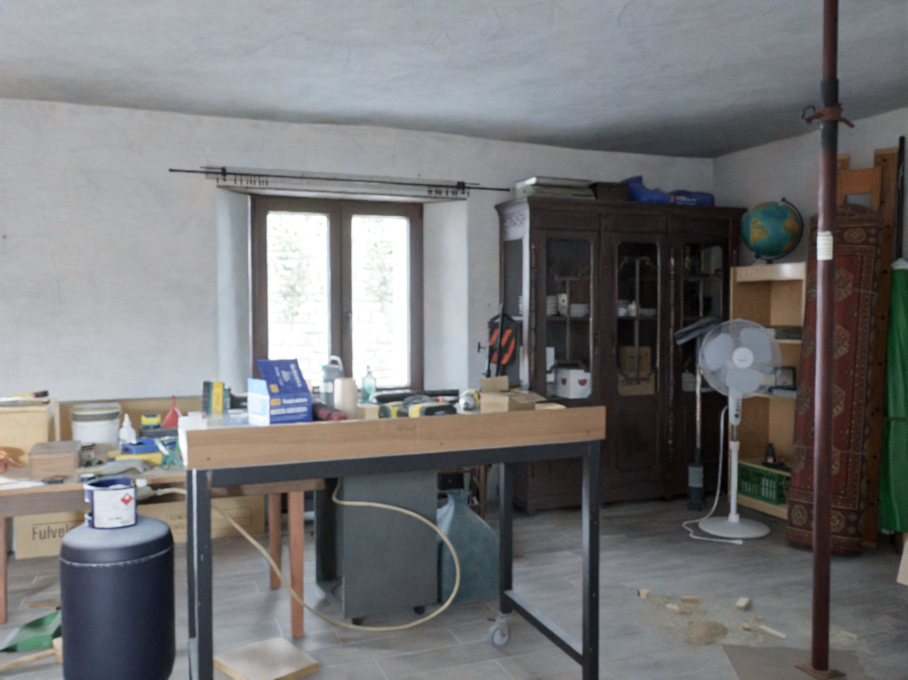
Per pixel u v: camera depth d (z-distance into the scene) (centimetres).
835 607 342.4
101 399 435.2
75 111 429.4
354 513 317.4
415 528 329.4
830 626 321.9
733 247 541.4
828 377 275.0
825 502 276.8
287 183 471.8
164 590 258.2
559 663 289.2
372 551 321.4
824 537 277.3
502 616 299.2
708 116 455.2
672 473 528.5
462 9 294.6
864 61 356.2
